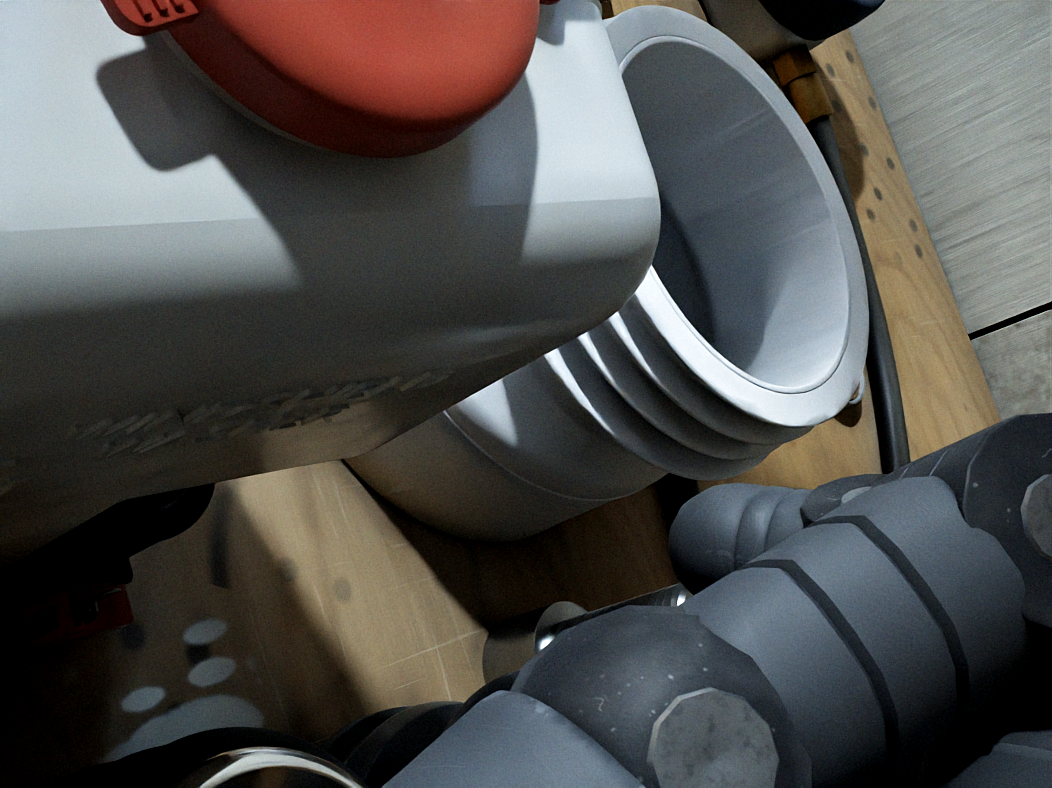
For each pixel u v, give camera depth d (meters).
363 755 0.345
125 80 0.161
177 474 0.231
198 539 0.357
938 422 0.647
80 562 0.288
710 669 0.140
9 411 0.160
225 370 0.174
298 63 0.159
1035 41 0.663
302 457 0.253
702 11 0.616
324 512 0.387
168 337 0.164
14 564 0.296
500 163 0.193
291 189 0.170
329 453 0.258
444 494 0.396
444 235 0.186
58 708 0.318
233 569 0.361
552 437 0.379
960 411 0.665
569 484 0.389
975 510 0.156
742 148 0.423
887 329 0.615
